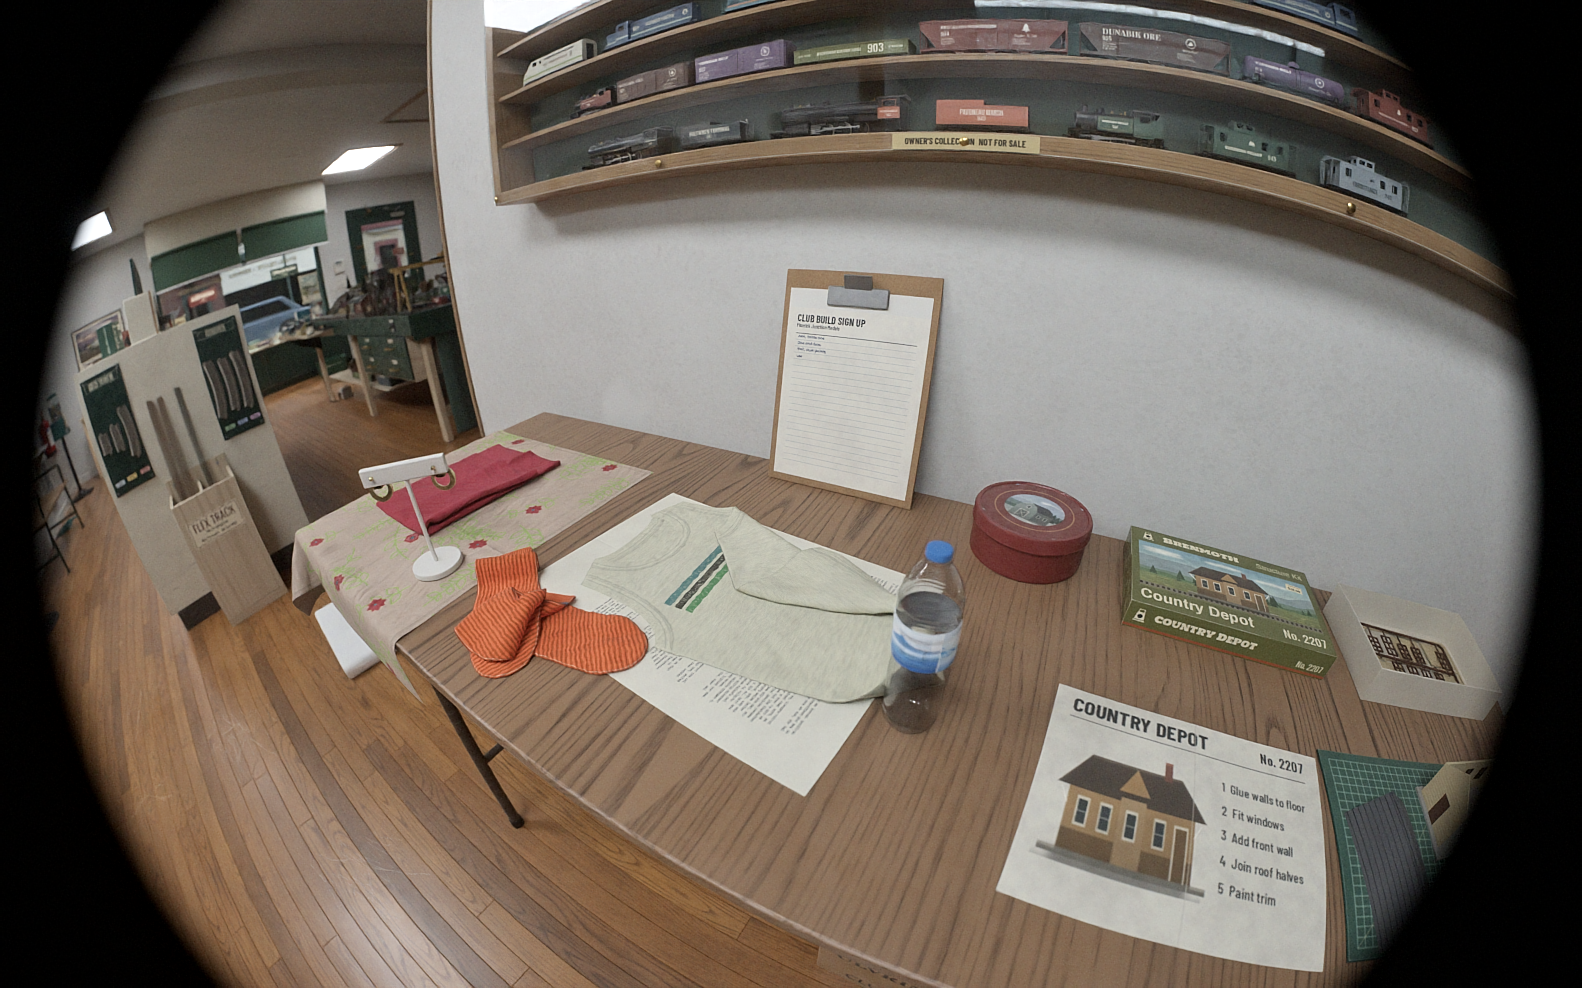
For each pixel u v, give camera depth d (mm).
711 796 360
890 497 736
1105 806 325
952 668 470
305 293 5409
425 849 887
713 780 372
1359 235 348
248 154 2692
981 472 731
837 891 293
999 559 586
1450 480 363
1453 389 329
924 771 375
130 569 1632
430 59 861
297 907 662
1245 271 448
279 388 5033
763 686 457
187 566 1342
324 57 1676
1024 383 647
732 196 721
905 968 243
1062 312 584
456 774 1079
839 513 725
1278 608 446
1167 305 515
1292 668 402
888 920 273
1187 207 454
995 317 628
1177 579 509
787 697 446
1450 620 359
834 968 716
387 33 1838
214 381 1349
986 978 230
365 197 5673
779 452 804
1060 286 571
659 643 502
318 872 757
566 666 474
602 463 878
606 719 421
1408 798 229
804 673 468
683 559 627
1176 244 479
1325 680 383
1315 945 172
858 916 276
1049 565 559
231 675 1211
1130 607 491
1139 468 613
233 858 690
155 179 1952
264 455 1625
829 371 738
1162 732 376
